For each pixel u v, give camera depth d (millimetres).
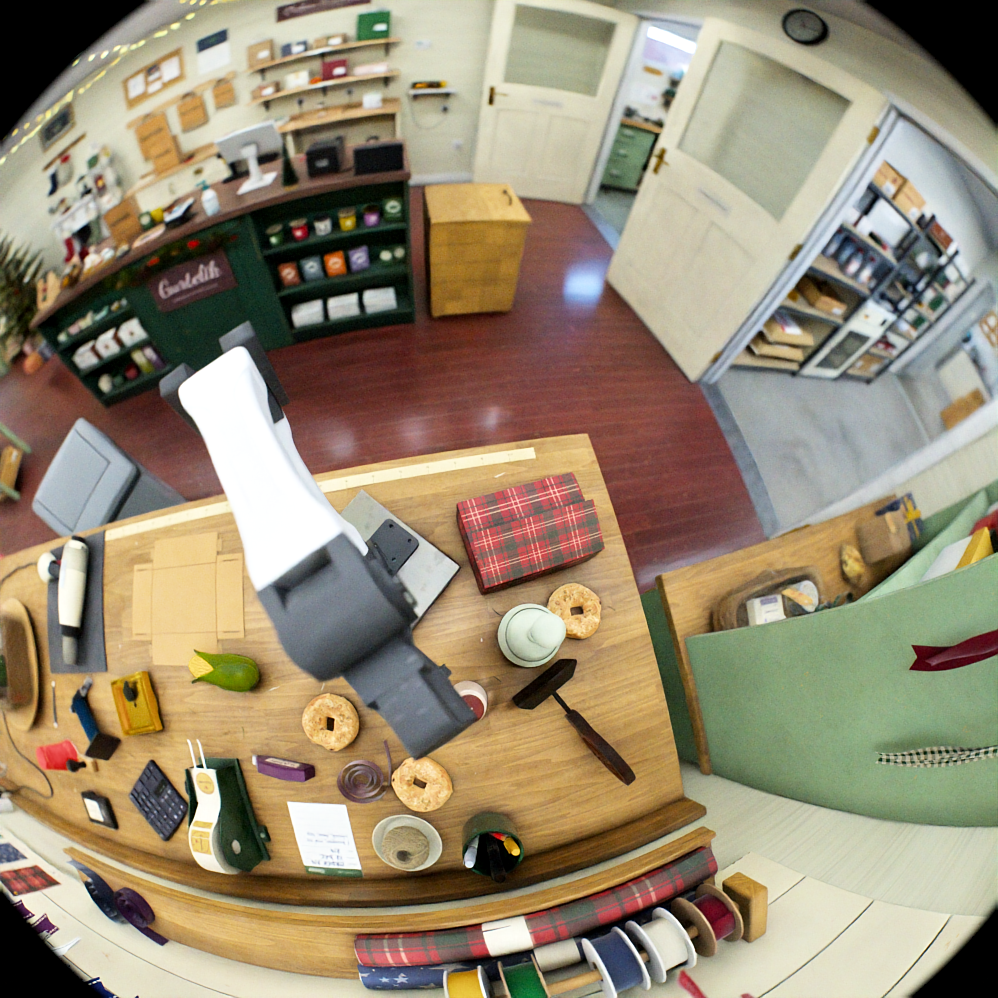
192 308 1327
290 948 181
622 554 681
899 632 255
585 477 725
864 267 1322
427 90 1654
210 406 217
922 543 846
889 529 747
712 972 130
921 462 848
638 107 2352
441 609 610
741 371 2220
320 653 193
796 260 1167
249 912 192
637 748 563
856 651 315
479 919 228
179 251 970
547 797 521
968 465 641
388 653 242
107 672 453
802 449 2070
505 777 527
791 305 1591
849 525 871
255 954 162
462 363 1903
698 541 1723
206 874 335
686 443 1915
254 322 1588
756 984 89
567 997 152
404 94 1735
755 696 498
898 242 1300
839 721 328
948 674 181
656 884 237
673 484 1813
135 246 872
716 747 598
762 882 232
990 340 2289
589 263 2396
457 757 530
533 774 533
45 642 418
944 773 147
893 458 2308
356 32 970
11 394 1422
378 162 1056
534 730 560
